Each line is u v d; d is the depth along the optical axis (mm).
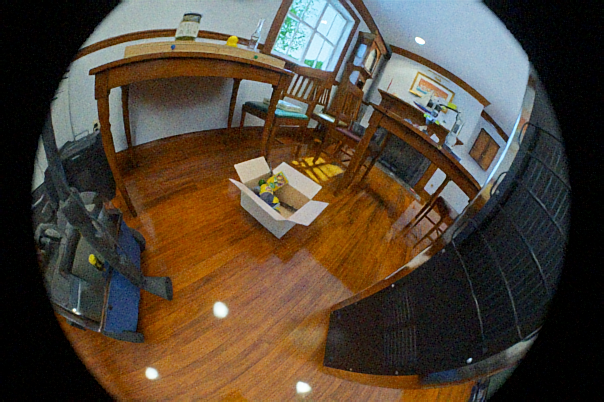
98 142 243
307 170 1402
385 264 849
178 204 668
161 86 547
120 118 416
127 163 635
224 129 1241
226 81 917
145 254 412
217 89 915
